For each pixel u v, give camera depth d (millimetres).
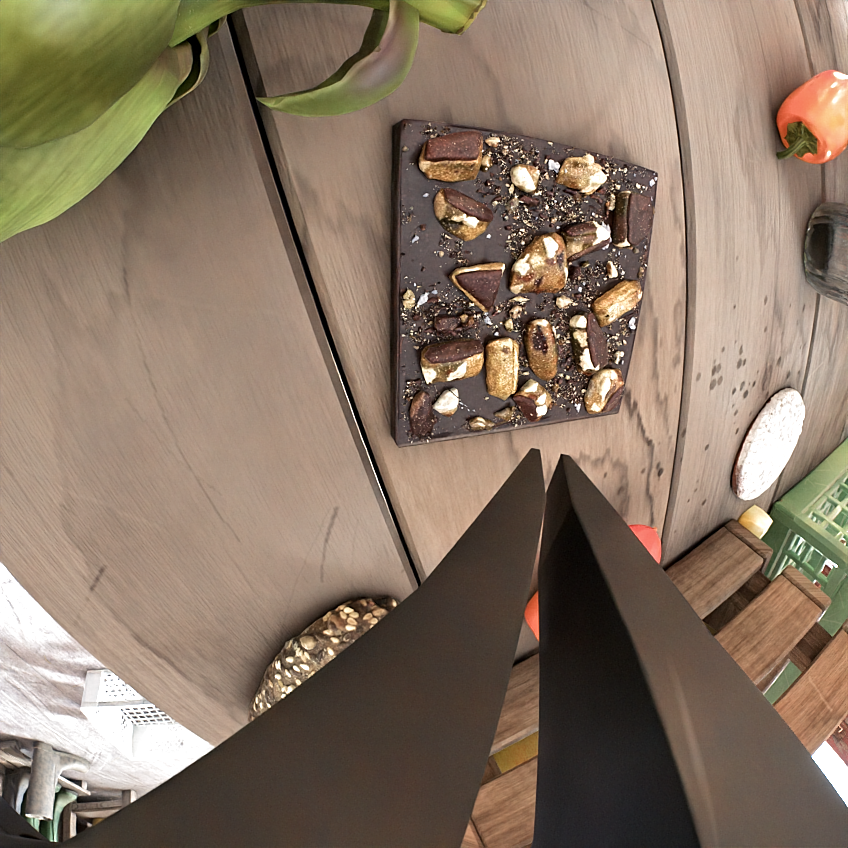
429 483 168
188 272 107
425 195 111
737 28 112
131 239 97
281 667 168
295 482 148
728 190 152
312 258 118
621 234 133
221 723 199
